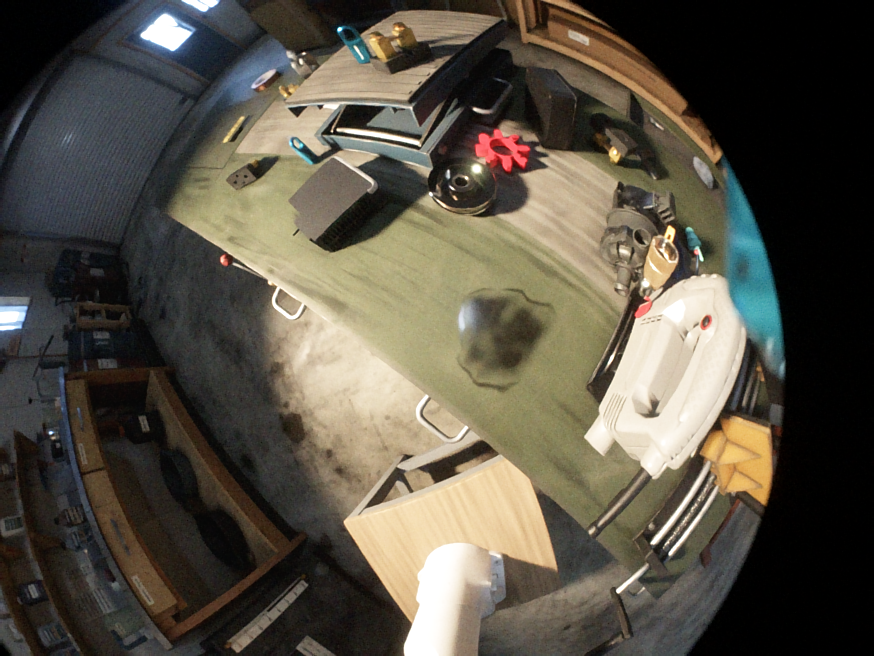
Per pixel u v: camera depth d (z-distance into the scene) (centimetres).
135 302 210.4
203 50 102.9
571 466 22.4
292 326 107.5
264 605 68.9
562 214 20.1
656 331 10.8
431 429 33.3
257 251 42.3
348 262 34.3
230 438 133.7
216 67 148.9
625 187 10.4
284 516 119.8
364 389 94.5
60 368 81.4
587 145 14.5
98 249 243.3
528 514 33.3
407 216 29.8
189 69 123.4
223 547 112.0
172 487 125.5
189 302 147.7
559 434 23.3
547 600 59.7
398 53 12.0
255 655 47.8
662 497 13.6
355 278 34.0
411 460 74.3
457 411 29.2
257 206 42.1
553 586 29.0
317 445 105.9
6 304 93.2
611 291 18.5
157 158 219.5
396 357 32.3
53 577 33.5
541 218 21.7
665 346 9.7
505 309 25.6
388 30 12.7
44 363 101.0
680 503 9.9
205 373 140.9
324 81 18.9
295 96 21.2
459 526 39.1
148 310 187.9
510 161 20.4
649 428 9.3
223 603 61.9
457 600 26.5
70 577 42.6
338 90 18.2
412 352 31.3
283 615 68.6
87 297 175.1
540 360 24.2
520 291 24.5
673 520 9.8
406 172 28.8
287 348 109.5
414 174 28.4
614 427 13.7
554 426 23.6
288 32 64.7
